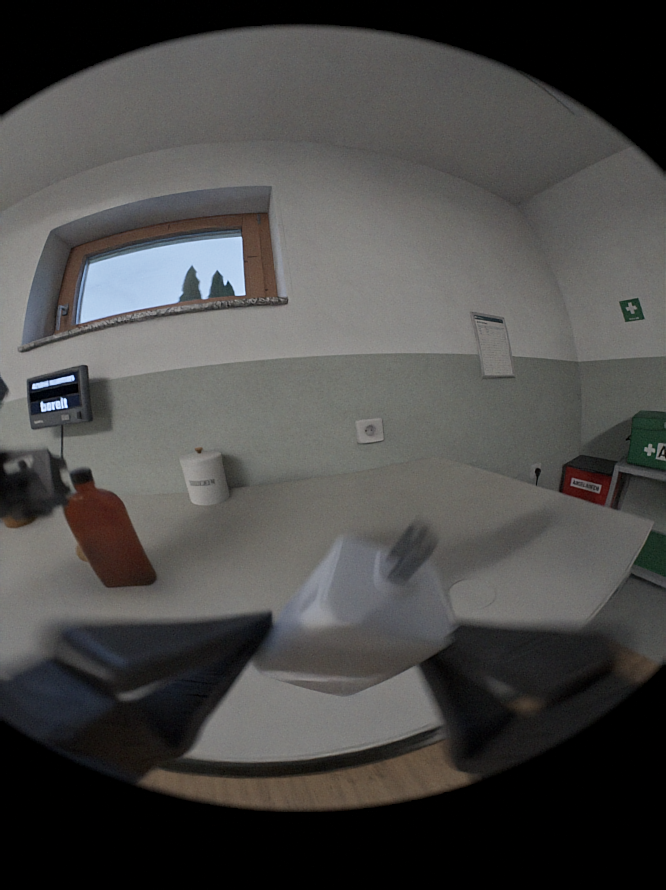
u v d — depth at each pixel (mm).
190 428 713
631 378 662
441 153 603
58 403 540
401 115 351
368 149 684
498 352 878
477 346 855
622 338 661
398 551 73
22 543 292
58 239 585
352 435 796
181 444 712
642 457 457
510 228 885
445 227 801
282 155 641
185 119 336
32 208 426
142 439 690
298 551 371
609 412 858
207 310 689
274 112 387
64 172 373
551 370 973
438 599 54
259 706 86
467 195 817
